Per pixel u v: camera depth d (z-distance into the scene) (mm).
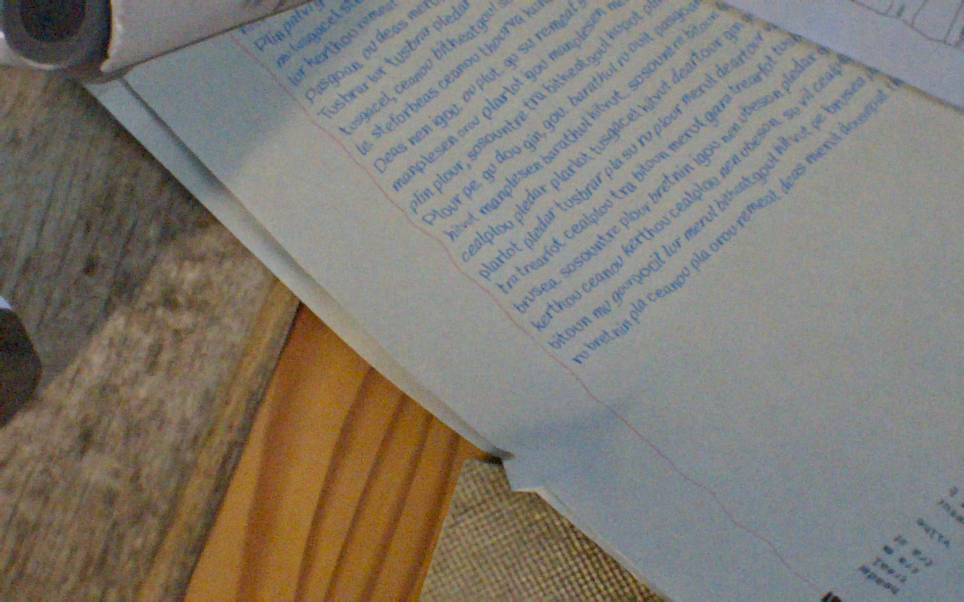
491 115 677
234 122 673
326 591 637
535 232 665
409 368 646
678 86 680
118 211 667
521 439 635
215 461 645
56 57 428
